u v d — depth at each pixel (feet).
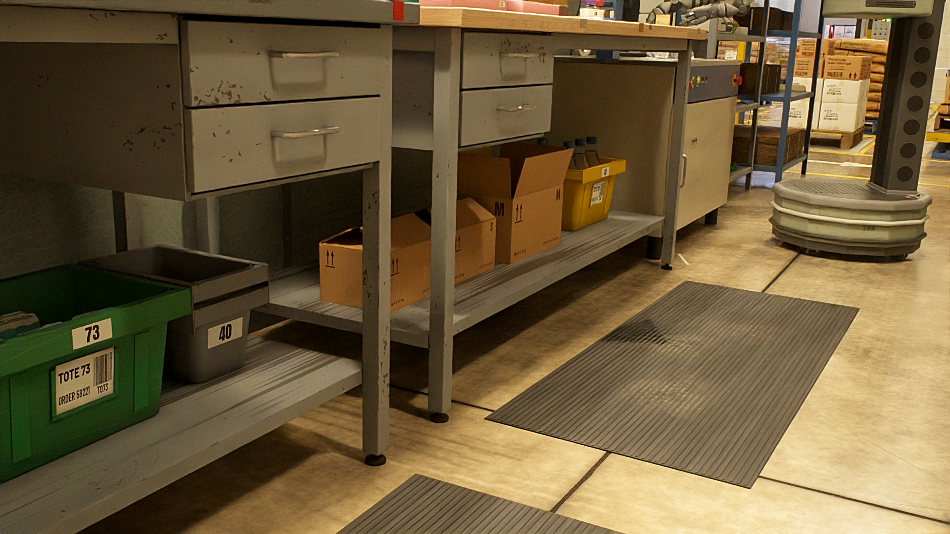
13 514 4.014
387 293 5.772
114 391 4.738
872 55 30.229
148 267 6.091
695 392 7.395
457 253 7.934
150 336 4.893
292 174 4.773
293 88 4.683
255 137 4.488
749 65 18.026
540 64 7.222
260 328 8.655
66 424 4.523
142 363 4.878
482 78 6.424
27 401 4.276
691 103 11.916
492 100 6.602
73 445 4.594
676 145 11.073
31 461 4.385
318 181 9.132
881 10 11.432
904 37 12.079
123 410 4.843
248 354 6.092
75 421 4.569
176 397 5.344
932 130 24.495
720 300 10.091
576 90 11.908
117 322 4.587
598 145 11.909
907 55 11.974
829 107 26.262
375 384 5.844
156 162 4.266
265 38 4.450
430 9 5.931
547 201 9.266
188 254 6.025
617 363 8.021
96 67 4.337
